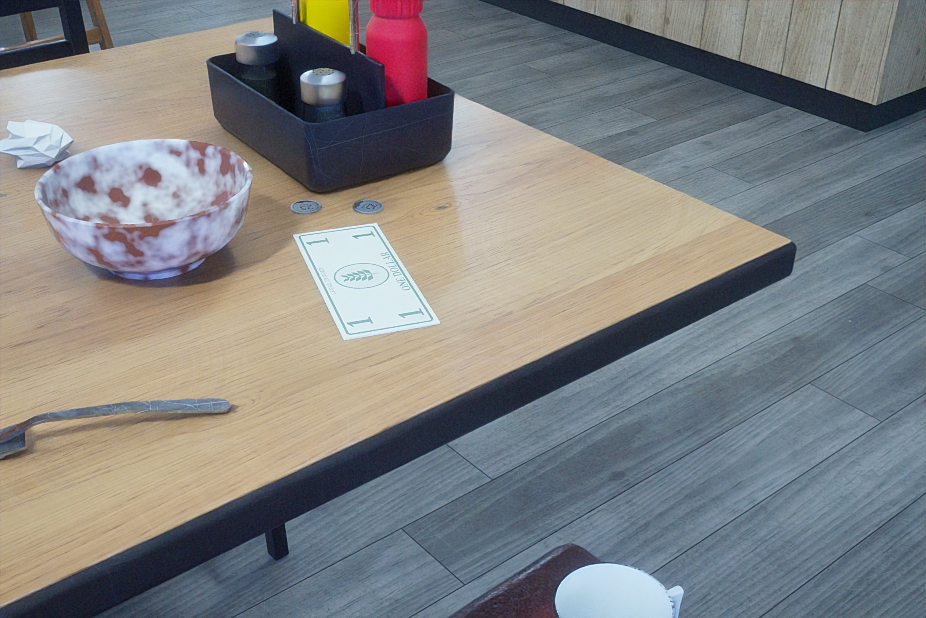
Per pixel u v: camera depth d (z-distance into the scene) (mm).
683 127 3091
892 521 1702
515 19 3959
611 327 746
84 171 827
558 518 1696
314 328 735
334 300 765
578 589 799
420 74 930
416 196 914
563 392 1983
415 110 921
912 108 3192
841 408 1955
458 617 894
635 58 3605
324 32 997
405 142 931
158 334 726
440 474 1781
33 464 610
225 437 633
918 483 1781
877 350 2119
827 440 1875
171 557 570
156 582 571
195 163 852
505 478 1775
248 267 806
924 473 1803
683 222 880
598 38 3750
